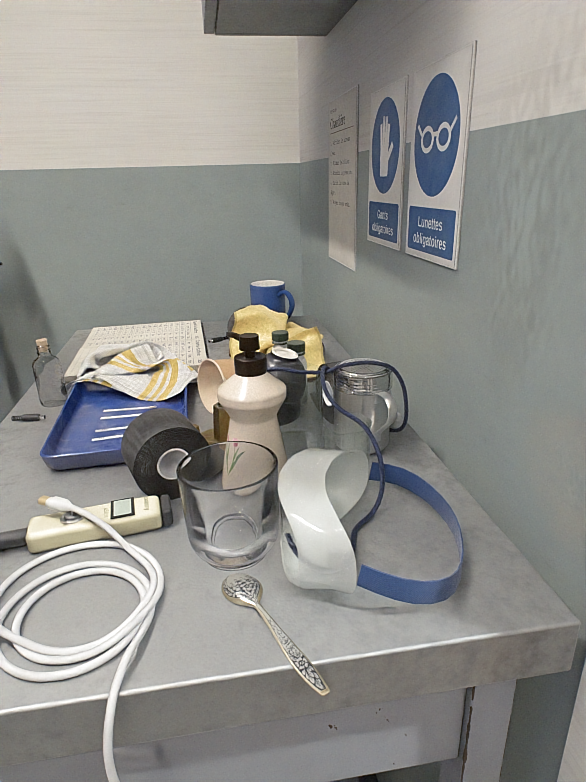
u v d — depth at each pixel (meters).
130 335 1.139
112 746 0.367
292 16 0.925
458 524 0.478
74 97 1.312
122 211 1.421
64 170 1.365
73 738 0.358
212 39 1.314
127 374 0.891
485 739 0.468
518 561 0.460
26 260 1.427
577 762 0.442
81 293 1.479
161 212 1.437
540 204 0.437
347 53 0.931
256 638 0.391
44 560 0.475
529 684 0.516
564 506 0.439
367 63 0.831
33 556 0.484
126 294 1.499
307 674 0.360
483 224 0.529
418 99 0.647
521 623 0.397
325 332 1.160
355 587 0.436
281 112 1.396
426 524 0.513
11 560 0.480
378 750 0.463
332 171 1.089
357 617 0.407
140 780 0.430
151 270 1.486
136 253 1.464
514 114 0.462
